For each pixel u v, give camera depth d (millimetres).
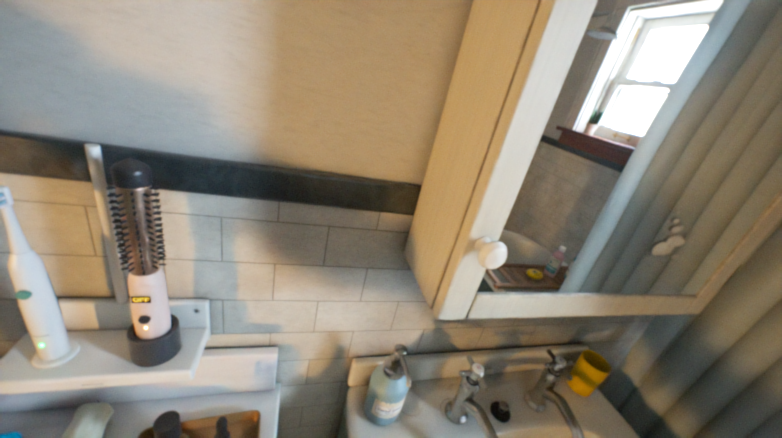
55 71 326
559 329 785
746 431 642
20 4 297
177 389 527
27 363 389
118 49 330
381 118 434
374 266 541
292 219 462
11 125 338
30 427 458
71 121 349
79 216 388
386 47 394
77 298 431
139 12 321
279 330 555
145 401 522
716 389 688
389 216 502
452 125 401
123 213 334
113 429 479
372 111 427
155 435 411
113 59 333
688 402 733
